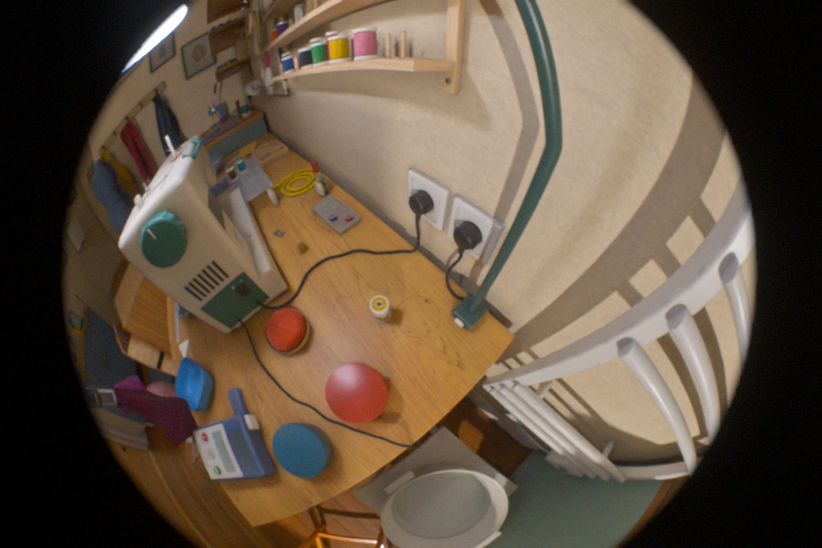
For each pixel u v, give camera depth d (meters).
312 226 0.484
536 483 0.439
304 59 0.233
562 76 0.096
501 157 0.204
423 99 0.223
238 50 0.622
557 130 0.100
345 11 0.140
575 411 0.327
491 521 0.282
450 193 0.302
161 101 0.435
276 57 0.355
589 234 0.170
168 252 0.147
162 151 0.776
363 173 0.464
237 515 0.354
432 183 0.307
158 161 0.791
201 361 0.291
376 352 0.333
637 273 0.136
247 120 0.799
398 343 0.341
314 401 0.284
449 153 0.256
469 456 0.494
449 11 0.099
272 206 0.535
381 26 0.162
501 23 0.090
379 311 0.324
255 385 0.286
